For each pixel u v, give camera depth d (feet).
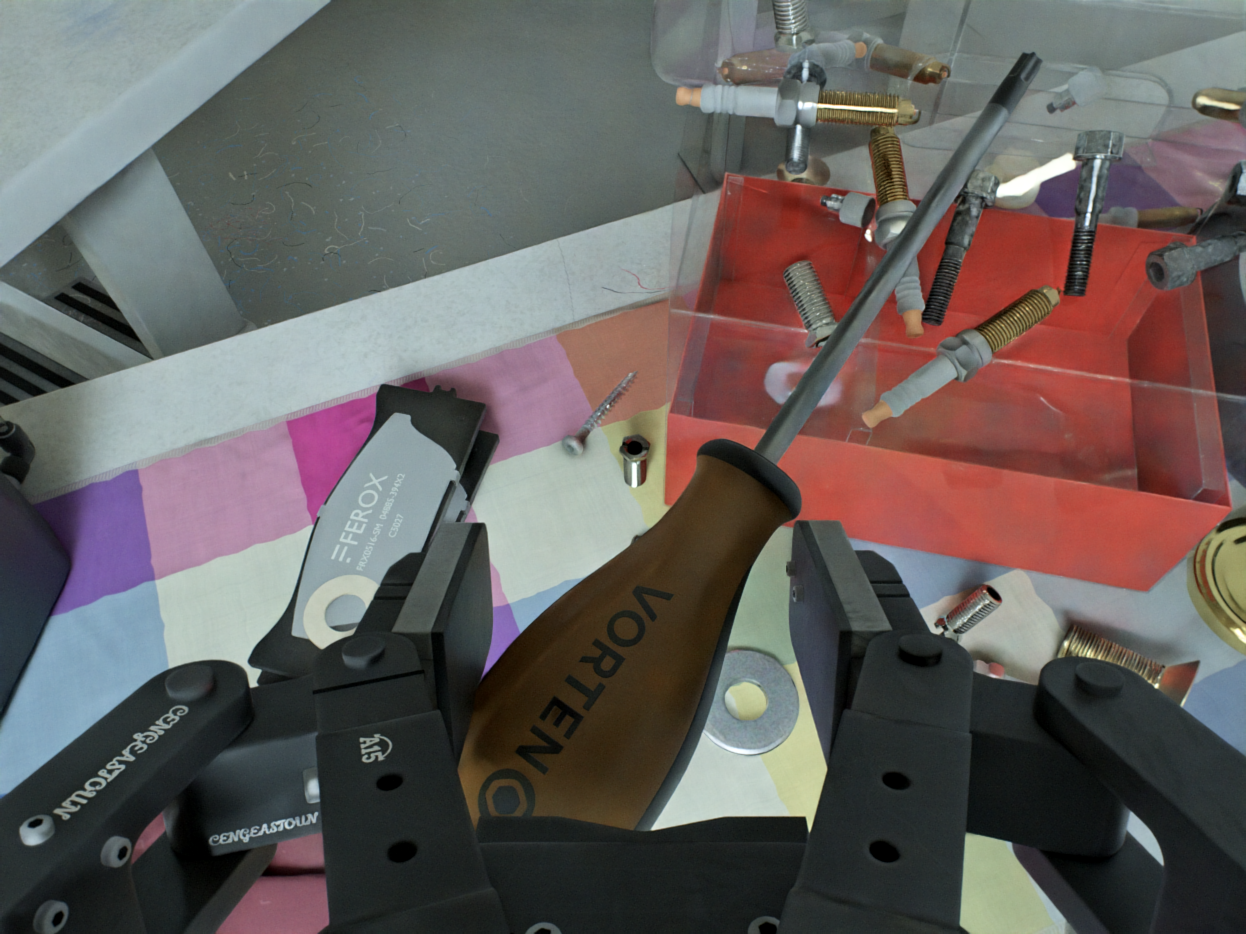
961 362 1.017
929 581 1.412
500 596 1.413
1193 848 0.283
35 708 1.334
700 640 0.468
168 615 1.406
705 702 0.469
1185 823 0.286
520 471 1.529
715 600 0.477
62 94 2.078
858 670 0.389
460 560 0.458
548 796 0.430
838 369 0.528
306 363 1.662
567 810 0.430
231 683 0.357
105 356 3.225
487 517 1.485
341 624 1.279
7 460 1.467
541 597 1.410
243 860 0.361
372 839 0.258
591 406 1.596
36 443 1.582
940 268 1.054
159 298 2.708
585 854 0.278
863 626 0.396
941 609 1.388
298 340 1.690
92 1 2.265
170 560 1.455
